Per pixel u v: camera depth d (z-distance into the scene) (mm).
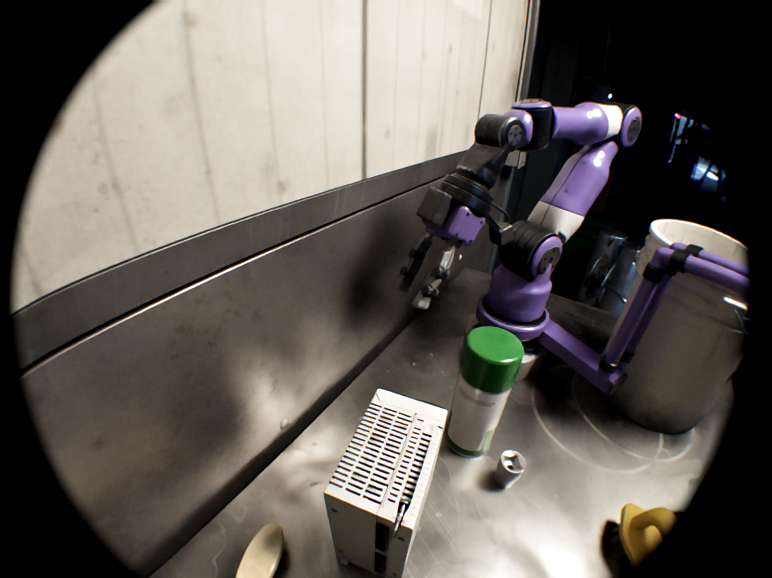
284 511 359
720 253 440
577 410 487
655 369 417
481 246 1018
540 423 469
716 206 4156
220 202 257
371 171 415
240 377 337
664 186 6769
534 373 550
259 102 254
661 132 11160
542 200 472
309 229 352
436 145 543
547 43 1633
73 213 172
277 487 383
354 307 487
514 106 355
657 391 422
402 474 252
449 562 317
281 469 403
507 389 355
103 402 220
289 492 378
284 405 418
